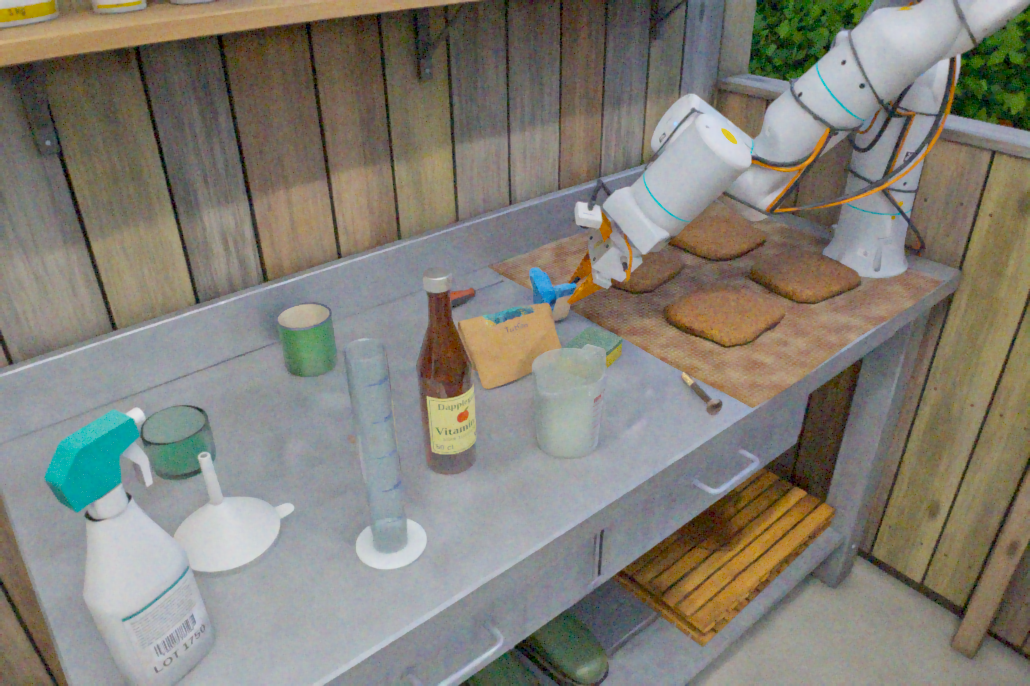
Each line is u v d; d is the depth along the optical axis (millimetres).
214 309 1155
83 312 1063
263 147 1139
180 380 1156
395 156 1296
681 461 999
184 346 1146
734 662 1692
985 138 1364
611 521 942
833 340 1231
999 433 1538
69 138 964
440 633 802
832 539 1764
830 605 1821
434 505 917
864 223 1401
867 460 1658
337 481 955
